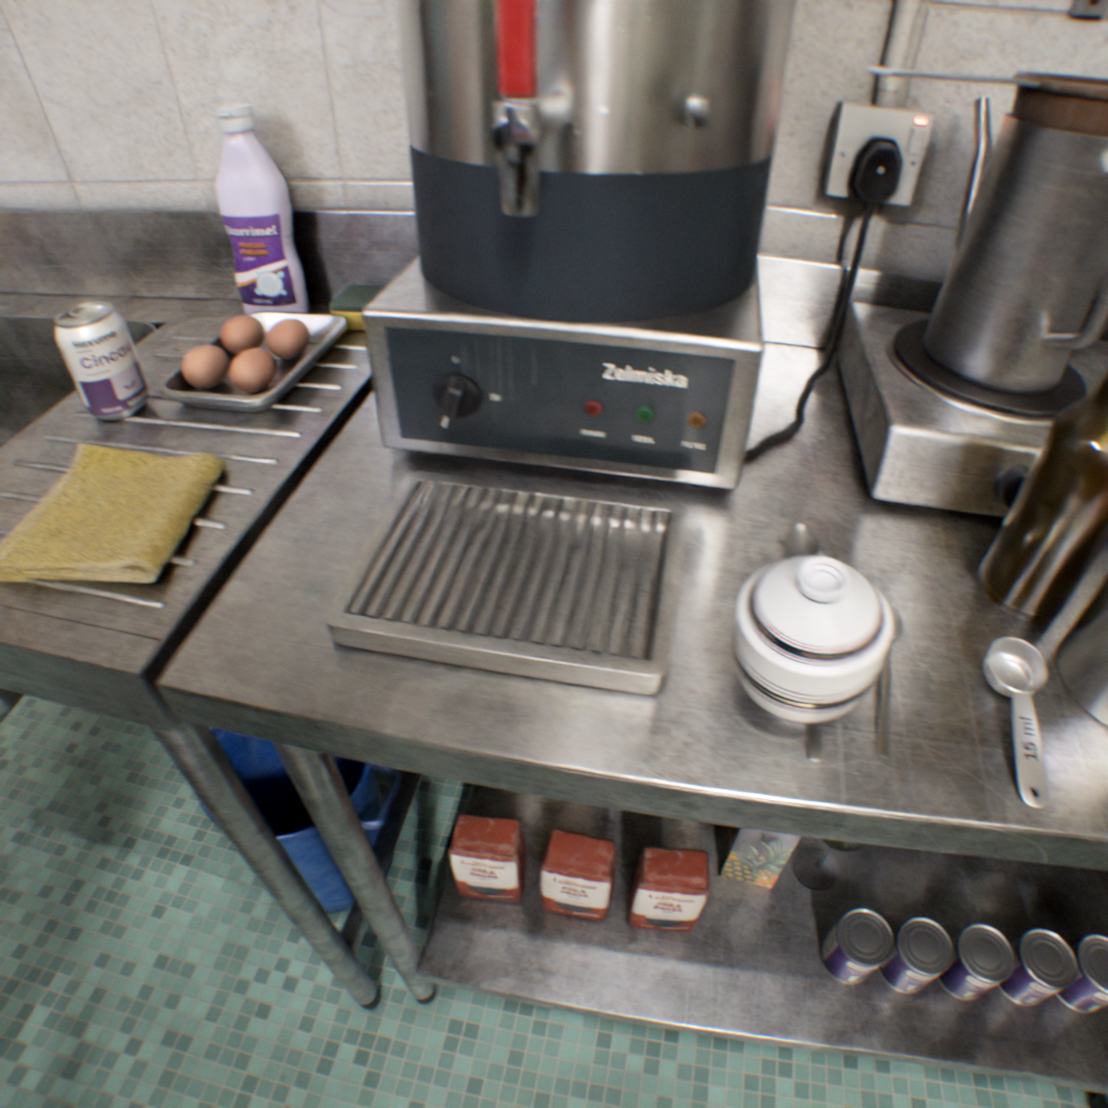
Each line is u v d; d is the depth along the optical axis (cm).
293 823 124.0
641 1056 97.4
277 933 109.6
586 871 84.8
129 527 52.7
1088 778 38.6
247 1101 91.1
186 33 69.5
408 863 120.0
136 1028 97.2
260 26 68.1
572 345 51.0
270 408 68.3
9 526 54.6
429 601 48.6
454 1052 97.4
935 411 55.2
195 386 69.2
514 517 55.4
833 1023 83.6
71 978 101.8
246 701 42.5
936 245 71.0
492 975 88.5
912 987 84.4
